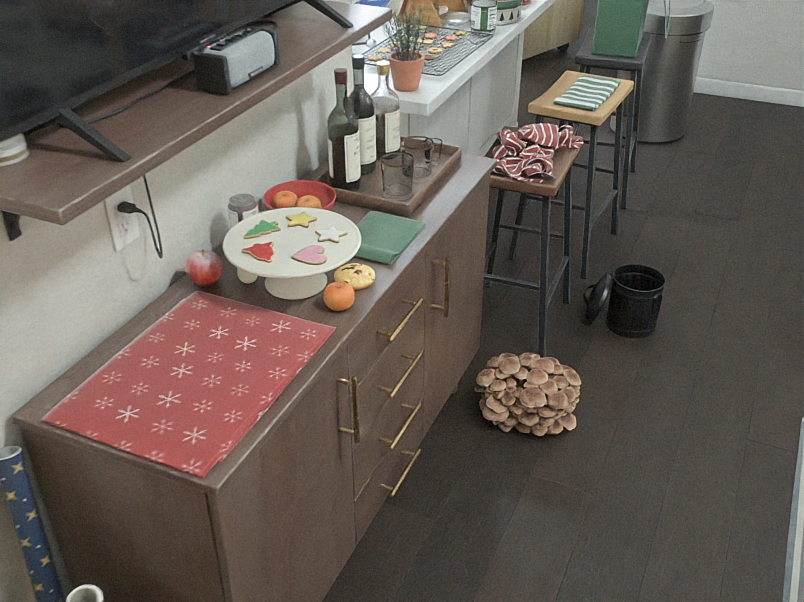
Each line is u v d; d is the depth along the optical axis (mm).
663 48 4085
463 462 2496
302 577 1775
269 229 1780
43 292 1499
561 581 2154
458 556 2218
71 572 1707
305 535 1737
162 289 1810
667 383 2791
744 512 2341
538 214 3743
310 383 1555
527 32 5131
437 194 2152
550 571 2179
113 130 1349
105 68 1315
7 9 1131
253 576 1558
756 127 4521
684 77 4178
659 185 3970
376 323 1825
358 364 1785
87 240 1569
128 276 1698
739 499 2380
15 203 1159
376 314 1813
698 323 3067
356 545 2043
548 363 2554
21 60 1170
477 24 2818
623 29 3429
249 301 1758
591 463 2493
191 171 1807
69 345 1590
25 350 1493
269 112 2034
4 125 1168
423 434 2338
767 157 4215
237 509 1439
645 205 3809
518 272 3352
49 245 1487
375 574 2172
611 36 3459
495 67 3829
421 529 2291
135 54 1368
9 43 1146
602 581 2154
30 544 1516
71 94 1265
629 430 2608
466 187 2184
